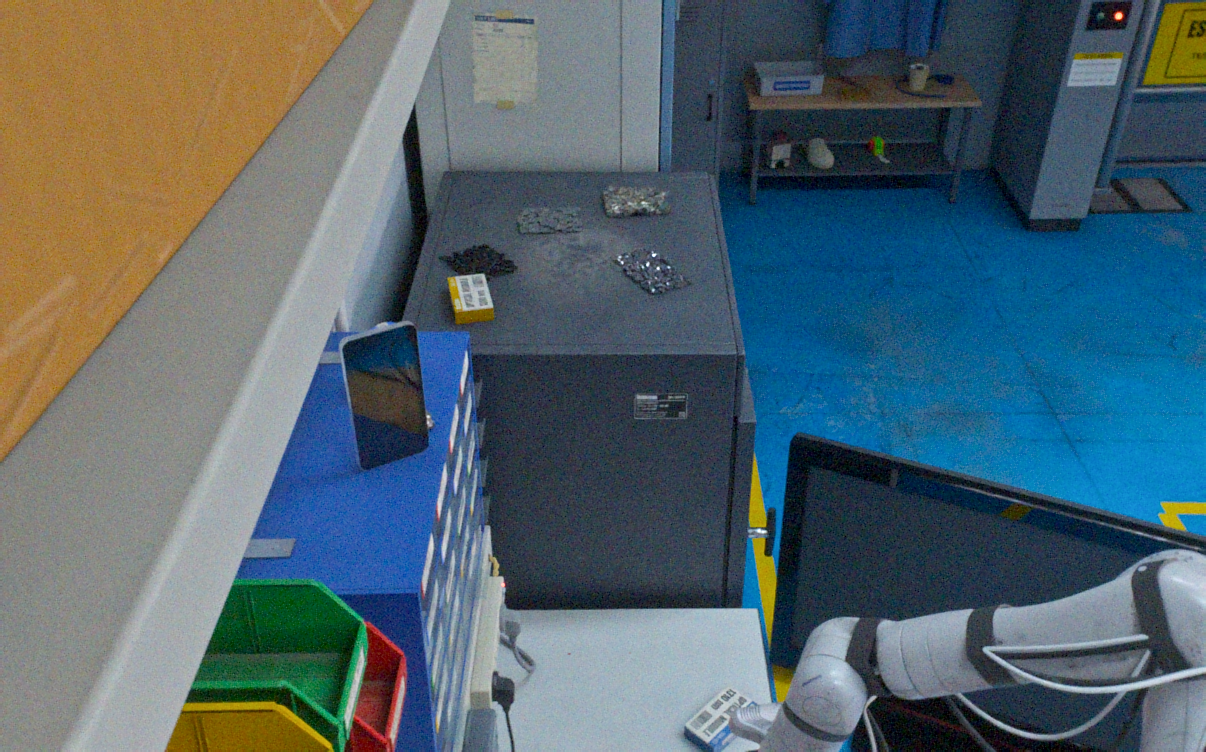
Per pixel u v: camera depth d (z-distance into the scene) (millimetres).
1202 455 3588
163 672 156
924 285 4435
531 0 1897
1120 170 5279
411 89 345
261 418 197
